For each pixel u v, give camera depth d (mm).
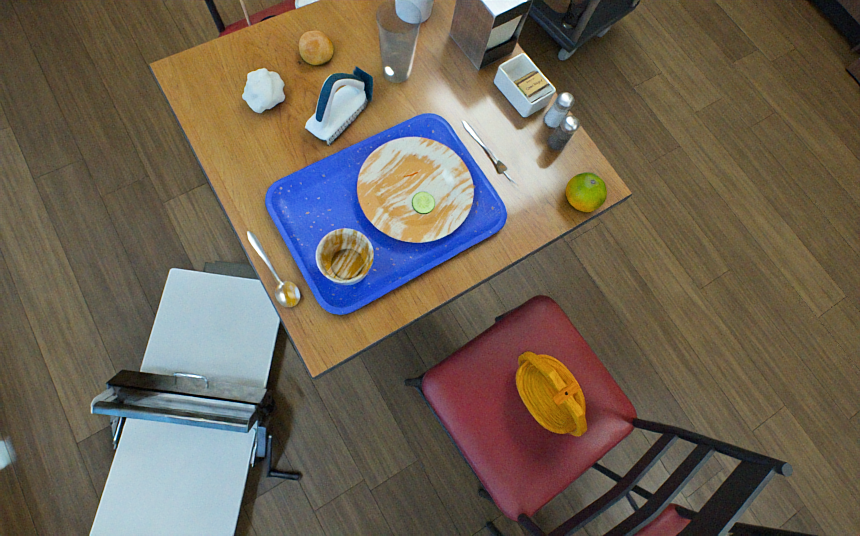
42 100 1659
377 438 1427
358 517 1359
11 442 1337
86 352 1425
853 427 1568
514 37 946
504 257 845
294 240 807
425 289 815
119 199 1577
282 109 895
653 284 1657
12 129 1618
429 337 1532
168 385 1263
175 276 1448
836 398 1593
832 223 1801
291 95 906
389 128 882
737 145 1870
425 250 833
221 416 1319
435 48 969
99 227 1543
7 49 1707
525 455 992
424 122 899
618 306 1621
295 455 1393
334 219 835
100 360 1422
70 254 1508
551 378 880
